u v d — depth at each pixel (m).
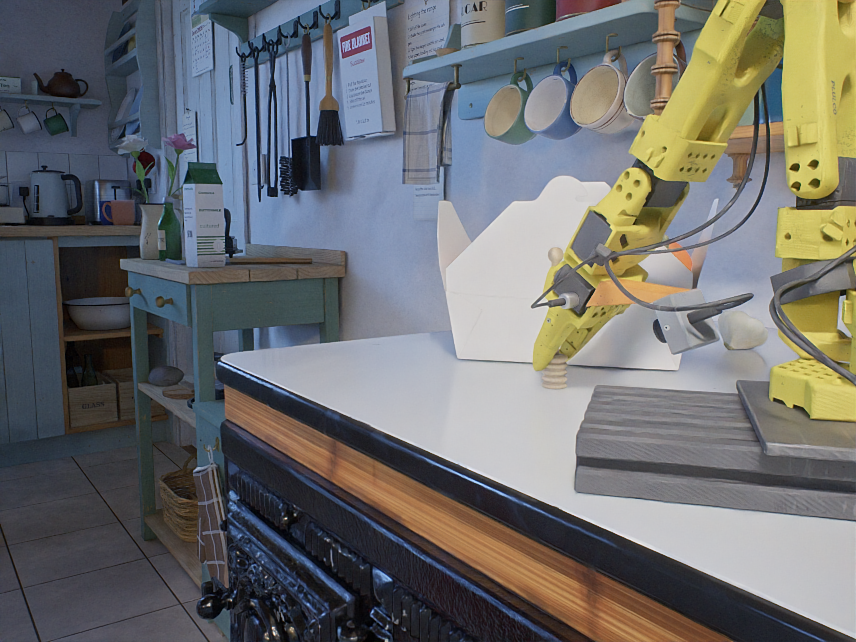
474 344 0.707
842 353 0.416
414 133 1.309
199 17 2.603
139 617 1.756
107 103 3.356
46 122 3.102
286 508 0.618
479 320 0.700
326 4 1.772
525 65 1.210
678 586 0.297
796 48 0.405
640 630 0.326
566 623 0.364
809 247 0.410
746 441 0.354
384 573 0.495
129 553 2.091
